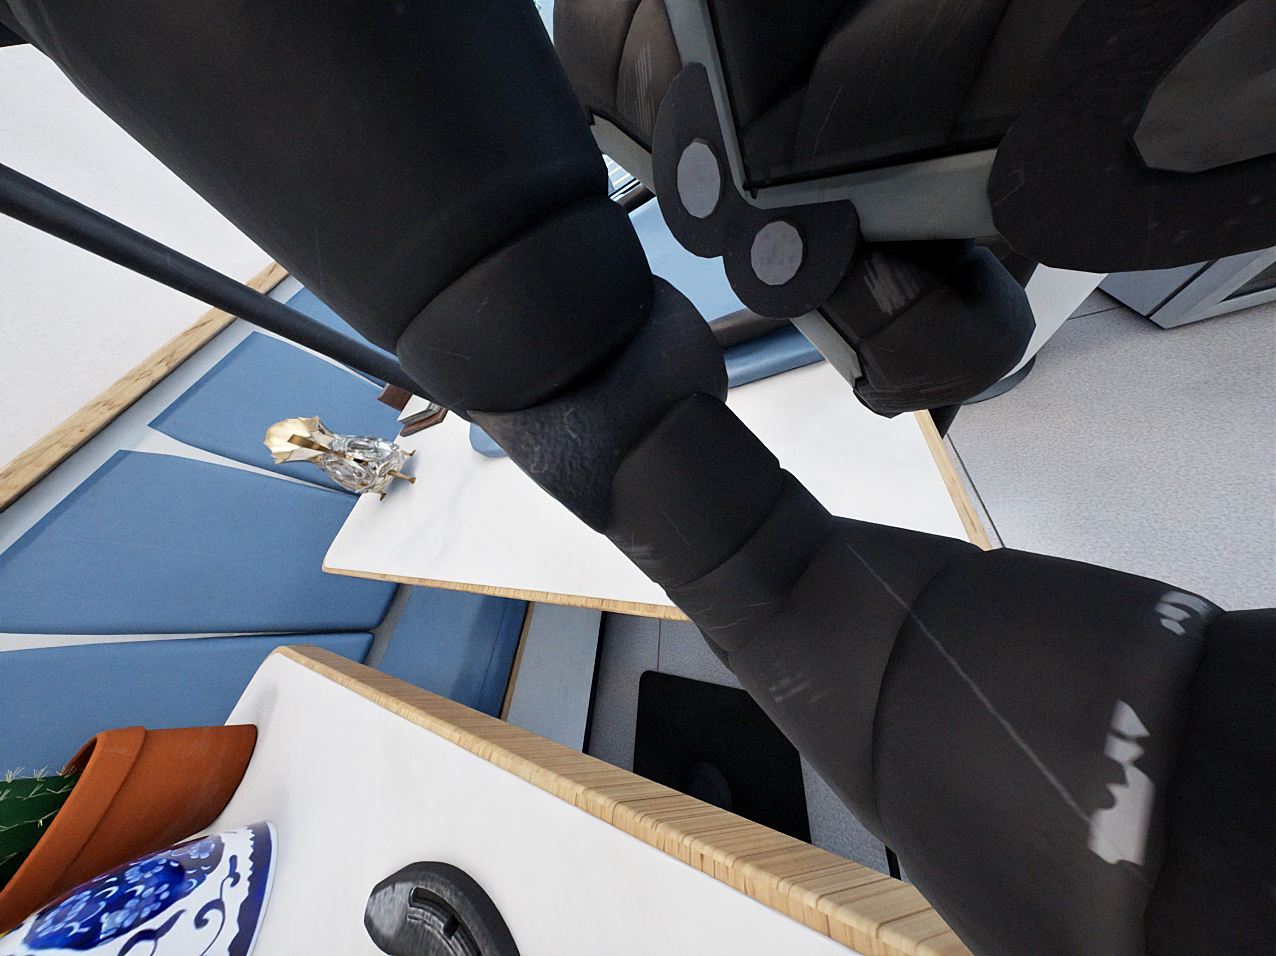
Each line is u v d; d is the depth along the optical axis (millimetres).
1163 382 587
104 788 173
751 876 85
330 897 141
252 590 520
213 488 503
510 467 245
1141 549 507
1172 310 594
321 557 599
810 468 129
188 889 143
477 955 100
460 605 593
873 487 115
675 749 668
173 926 134
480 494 247
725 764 617
